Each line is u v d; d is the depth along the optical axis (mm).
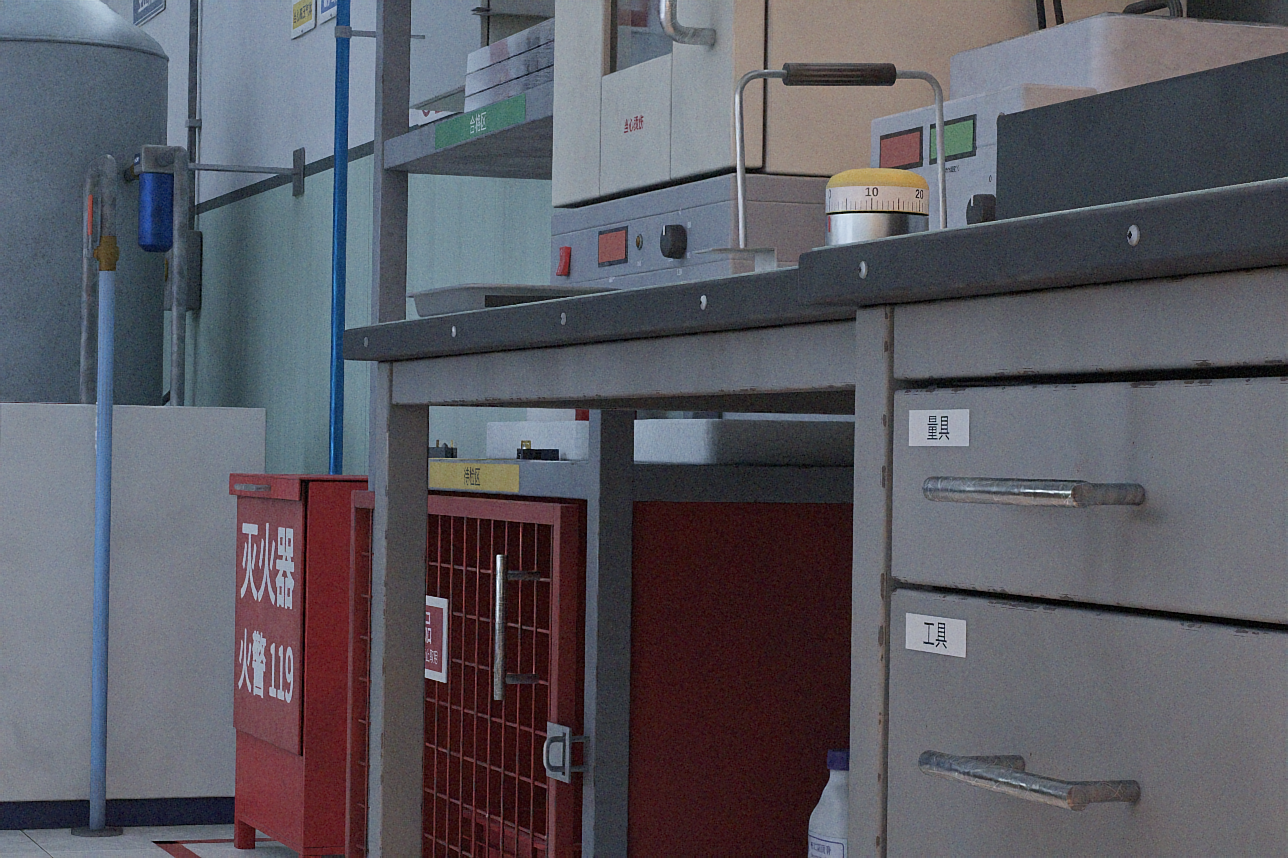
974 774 1373
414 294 2599
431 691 3694
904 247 1489
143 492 5354
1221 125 1396
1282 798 1210
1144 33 2132
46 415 5298
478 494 3714
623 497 2875
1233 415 1251
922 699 1531
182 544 5377
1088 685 1365
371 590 3611
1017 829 1429
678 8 2489
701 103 2435
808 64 2087
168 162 5793
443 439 5009
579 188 2724
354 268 5593
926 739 1525
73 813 5327
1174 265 1246
